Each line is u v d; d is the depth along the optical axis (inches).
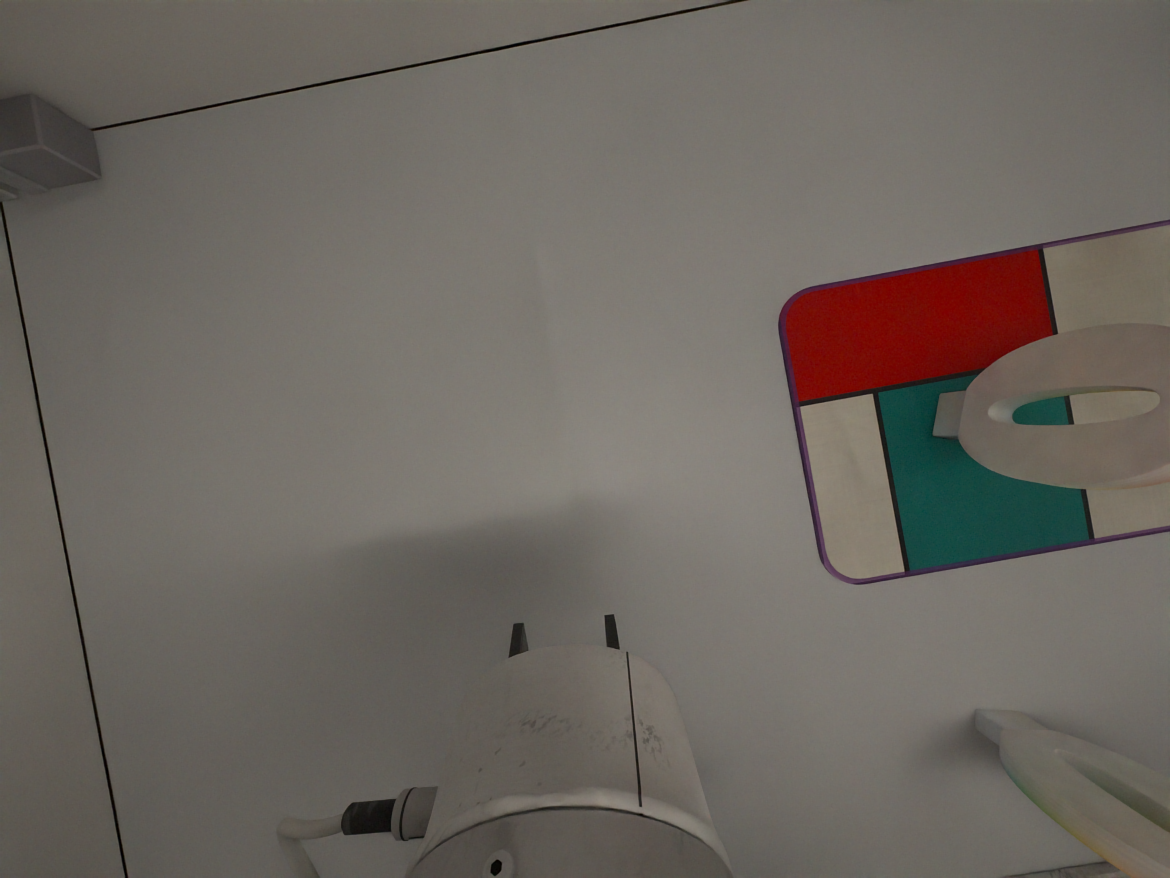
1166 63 11.56
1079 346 8.44
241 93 11.82
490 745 4.38
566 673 4.97
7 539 11.03
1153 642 11.67
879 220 11.72
